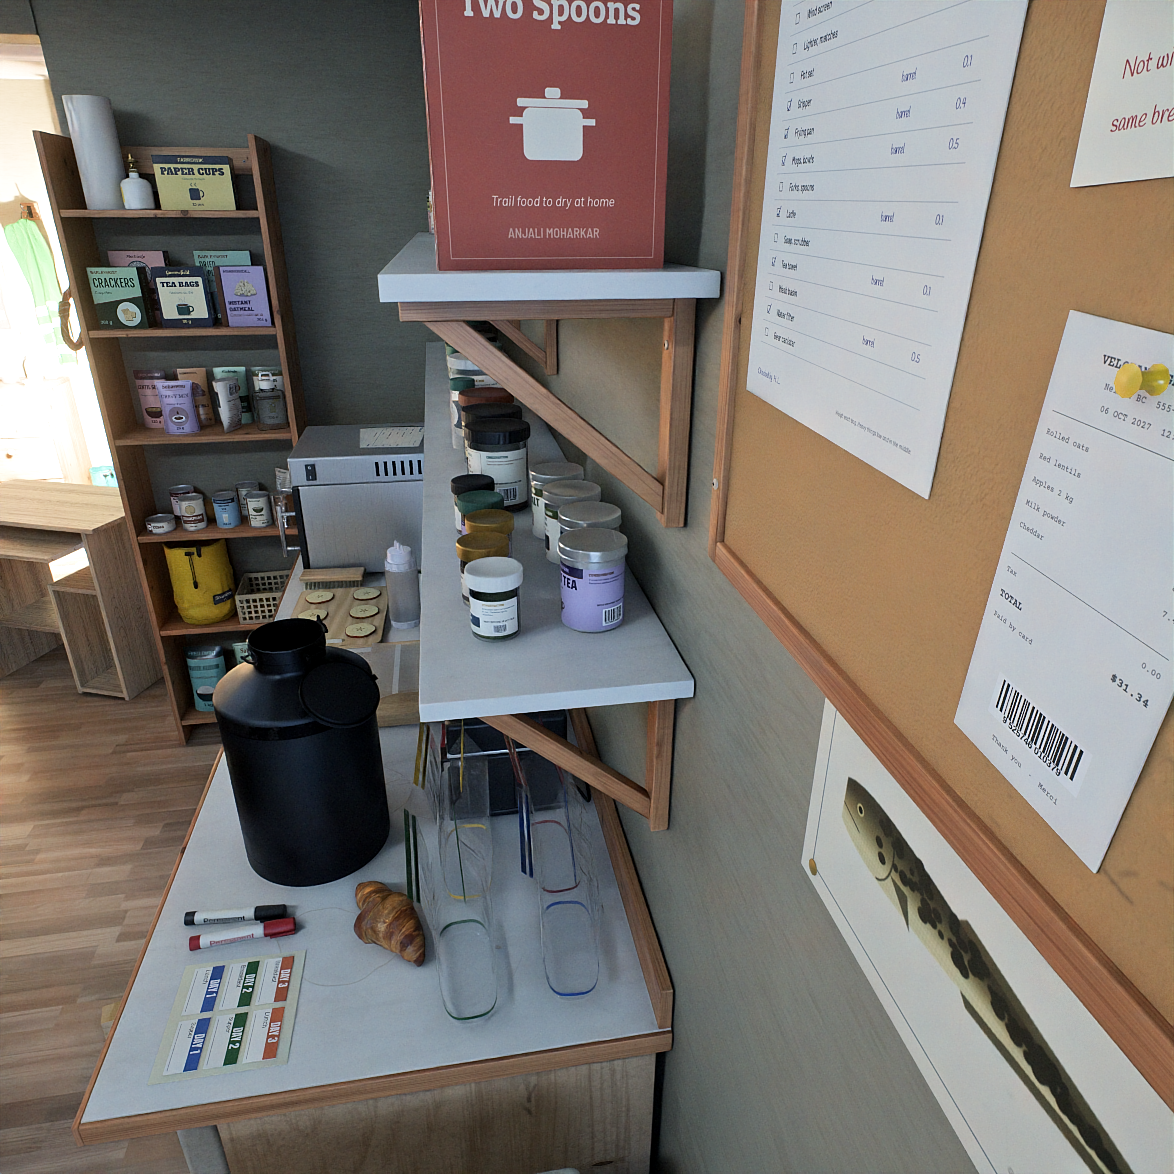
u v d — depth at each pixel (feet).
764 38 1.539
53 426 15.718
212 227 8.296
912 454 1.138
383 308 8.882
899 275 1.139
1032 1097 1.039
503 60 1.789
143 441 8.273
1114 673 0.813
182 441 8.337
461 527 3.257
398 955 3.293
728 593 2.070
